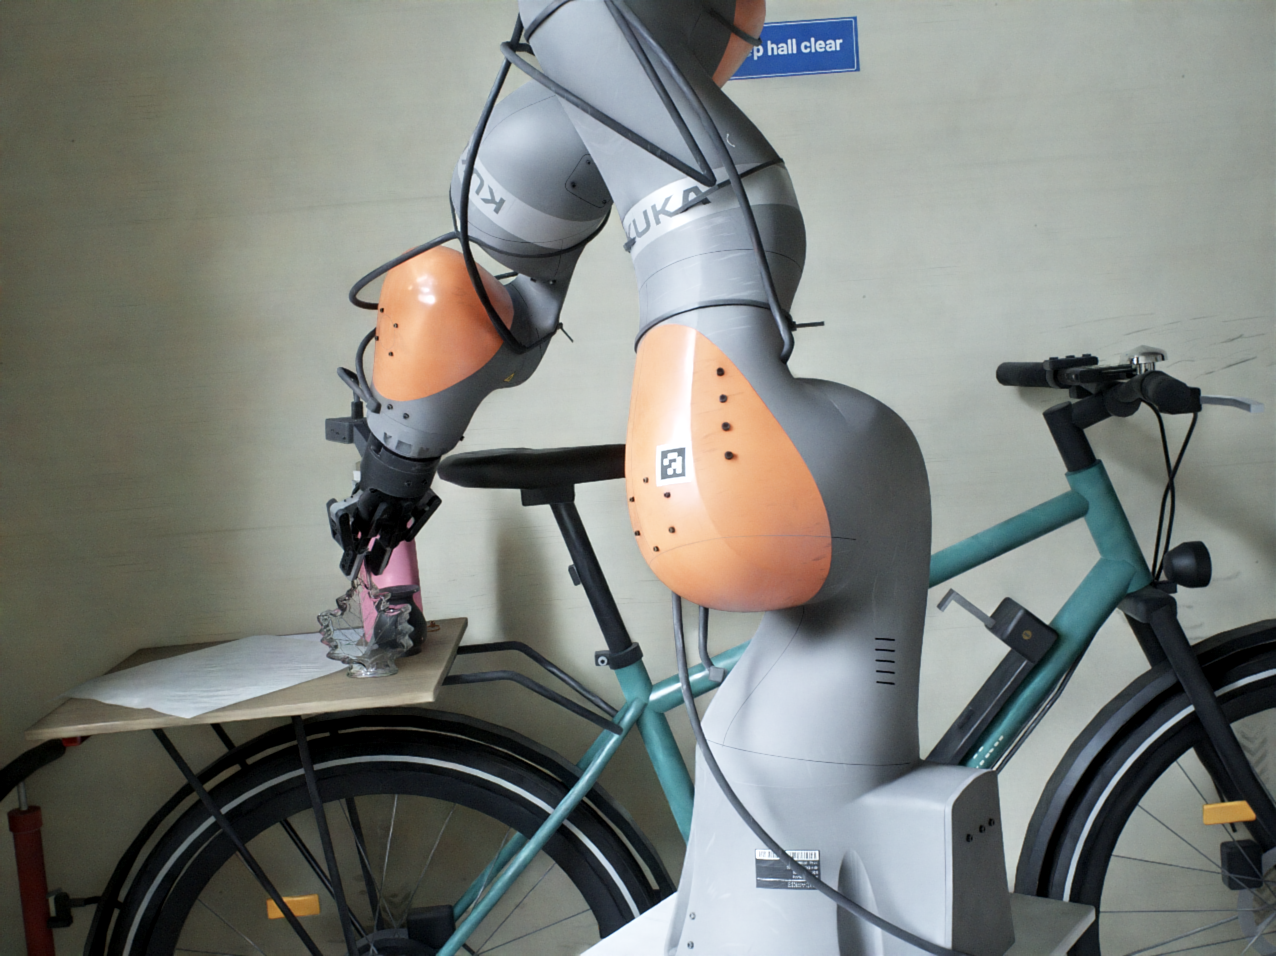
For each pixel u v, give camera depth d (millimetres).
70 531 1998
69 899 1907
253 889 2057
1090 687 2051
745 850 1088
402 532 1586
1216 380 2009
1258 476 2025
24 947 2059
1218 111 1971
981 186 1975
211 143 1948
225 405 1985
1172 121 1971
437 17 1937
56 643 2014
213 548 2005
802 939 1063
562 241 1301
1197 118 1971
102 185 1950
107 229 1957
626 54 1105
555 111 1252
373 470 1494
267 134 1948
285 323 1975
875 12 1948
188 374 1979
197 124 1945
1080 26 1955
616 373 1991
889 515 1078
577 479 1652
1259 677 1700
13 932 2056
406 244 1967
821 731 1077
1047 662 1695
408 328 1383
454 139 1954
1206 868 2083
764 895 1077
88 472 1990
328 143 1951
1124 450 2017
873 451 1072
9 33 1927
